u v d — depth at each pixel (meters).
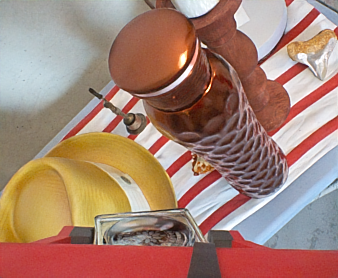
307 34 0.491
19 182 0.485
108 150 0.557
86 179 0.440
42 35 0.599
